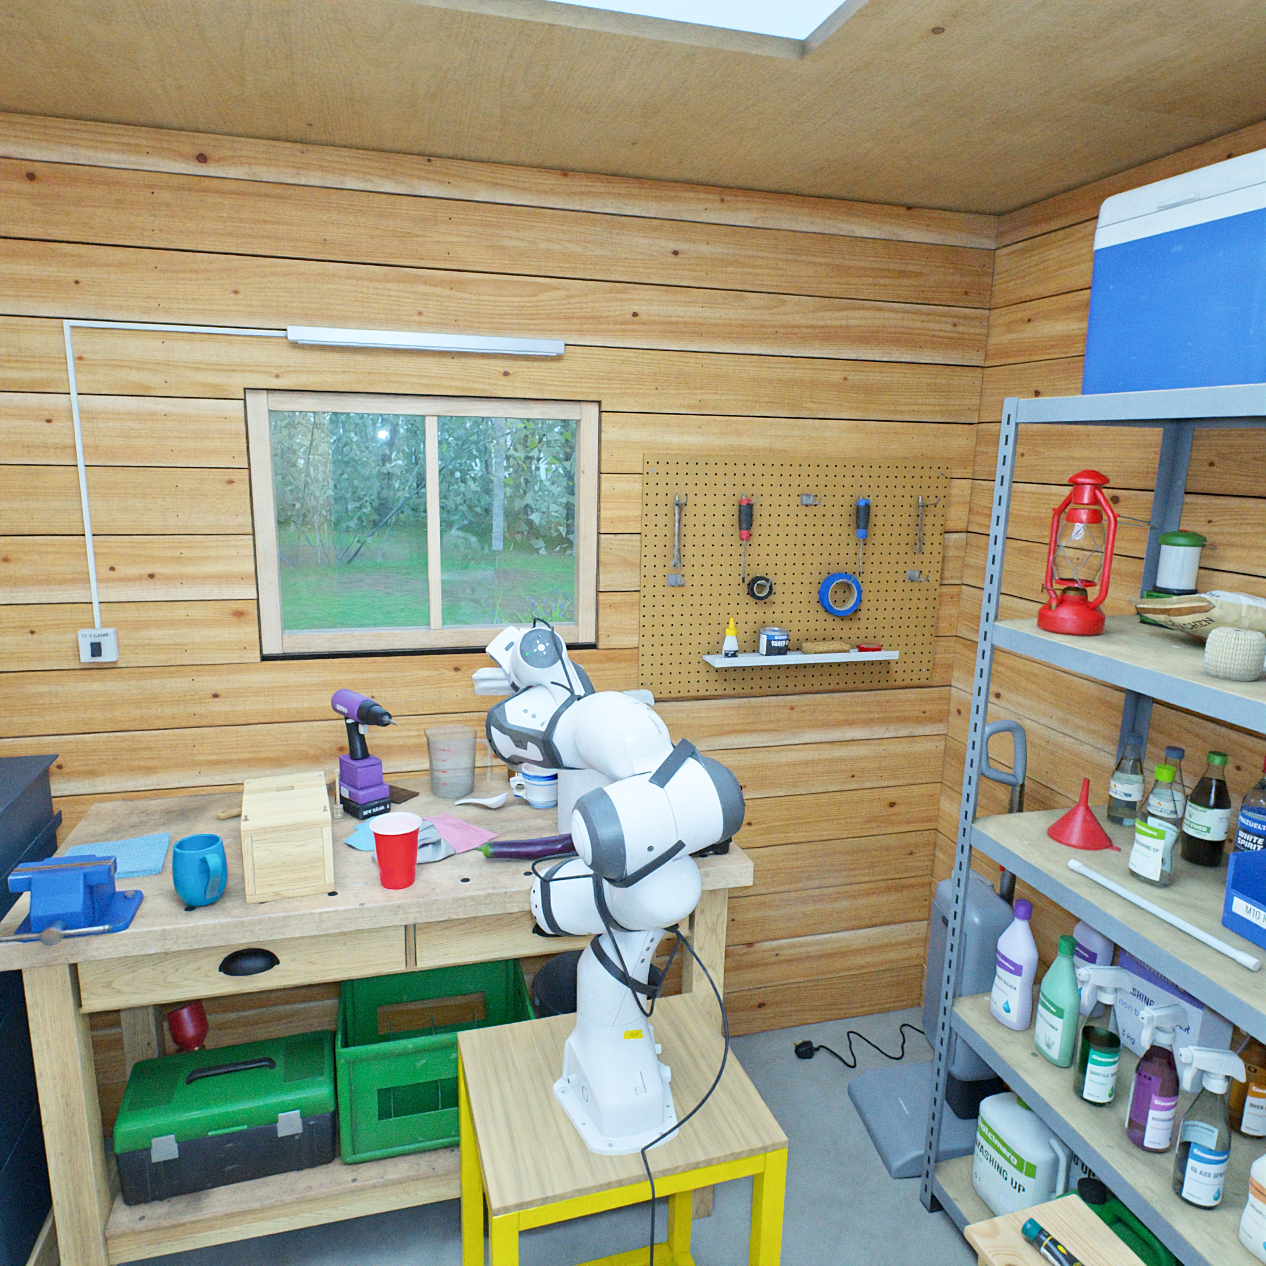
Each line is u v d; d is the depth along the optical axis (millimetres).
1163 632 1700
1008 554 2339
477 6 1290
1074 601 1662
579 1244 1946
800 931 2628
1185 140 1745
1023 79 1479
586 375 2131
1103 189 1993
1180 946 1404
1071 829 1764
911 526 2416
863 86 1522
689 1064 1497
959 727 2563
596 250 2078
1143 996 1779
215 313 1901
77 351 1849
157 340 1883
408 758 2211
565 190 2033
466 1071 1468
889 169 1965
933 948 2252
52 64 1507
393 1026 2211
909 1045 2624
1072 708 2136
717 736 2423
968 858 1909
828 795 2557
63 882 1432
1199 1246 1364
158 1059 1867
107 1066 2174
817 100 1587
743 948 2588
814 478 2312
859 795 2585
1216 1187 1417
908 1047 2616
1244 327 1328
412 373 2028
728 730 2428
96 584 1941
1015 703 2330
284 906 1597
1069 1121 1615
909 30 1317
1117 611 1998
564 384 2122
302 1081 1812
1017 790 2108
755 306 2204
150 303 1866
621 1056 1360
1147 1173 1501
